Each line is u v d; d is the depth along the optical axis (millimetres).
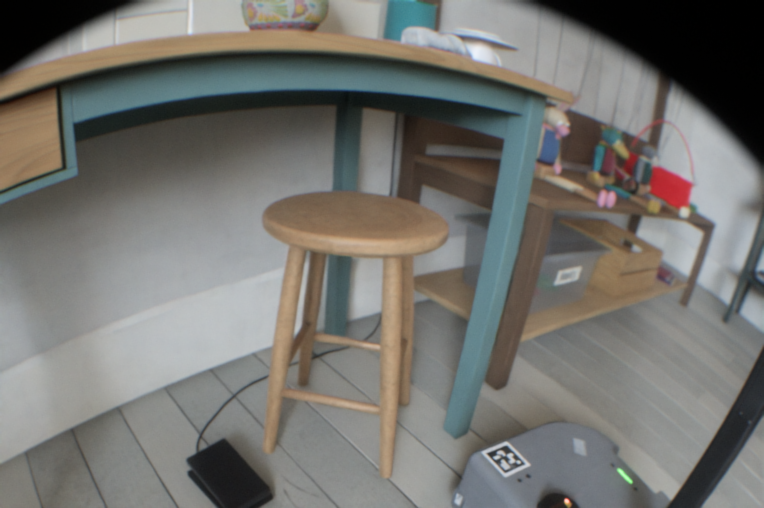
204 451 901
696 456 1069
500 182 618
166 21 279
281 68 322
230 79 309
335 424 1037
